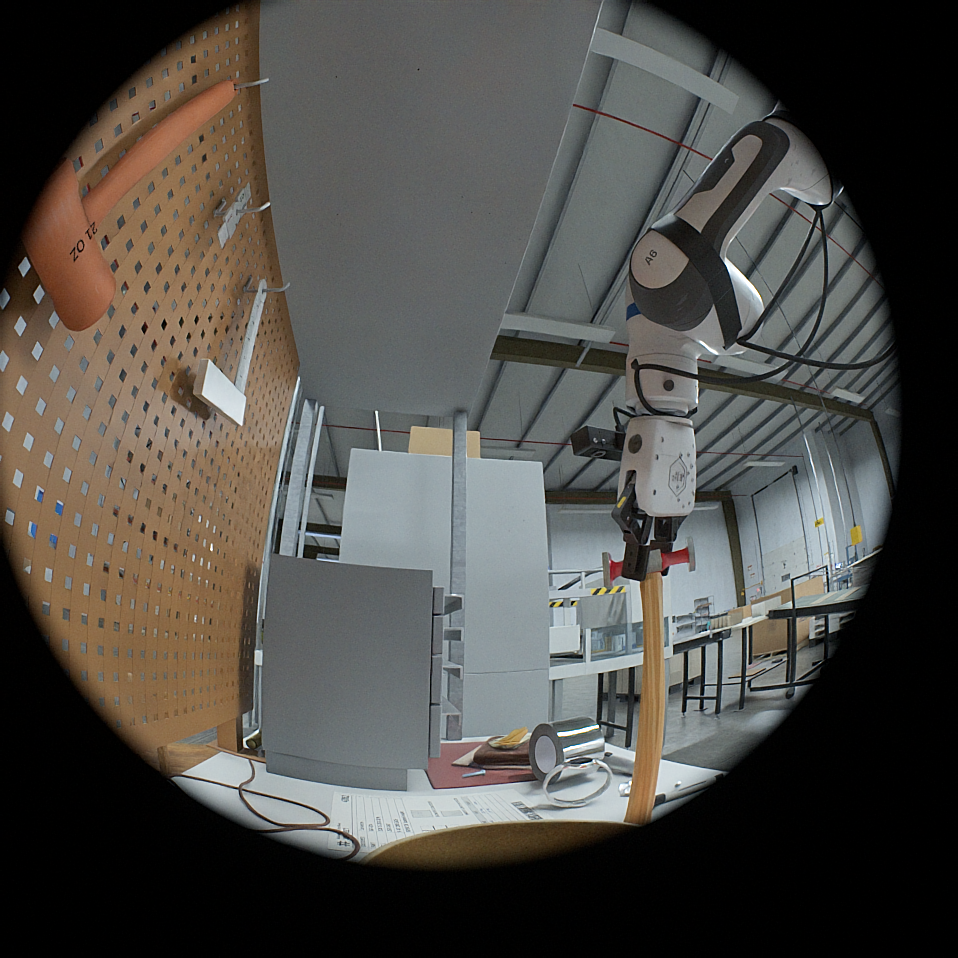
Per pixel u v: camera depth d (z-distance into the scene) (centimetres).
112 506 25.5
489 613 111.4
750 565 1509.1
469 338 97.3
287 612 56.7
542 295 803.1
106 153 16.9
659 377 39.6
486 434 1306.1
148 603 29.4
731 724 196.8
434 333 96.1
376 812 33.9
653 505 37.2
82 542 20.6
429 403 122.0
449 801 39.6
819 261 580.9
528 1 32.4
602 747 44.7
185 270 35.1
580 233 663.9
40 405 457.4
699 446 1370.1
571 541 1600.7
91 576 21.1
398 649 56.3
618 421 50.9
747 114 373.7
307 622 56.5
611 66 379.7
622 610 279.3
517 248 74.2
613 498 1568.9
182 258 34.0
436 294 85.5
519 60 41.9
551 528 1621.1
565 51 39.4
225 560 51.4
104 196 15.2
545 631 109.8
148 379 31.3
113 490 25.8
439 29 37.9
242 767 40.2
